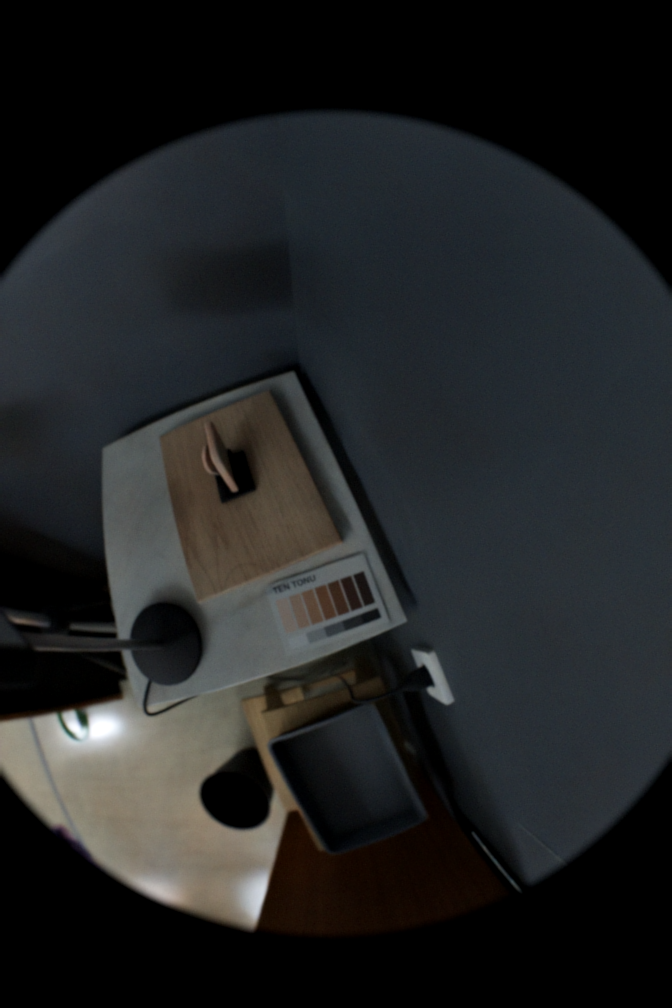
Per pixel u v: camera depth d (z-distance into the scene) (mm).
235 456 408
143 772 814
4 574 519
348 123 80
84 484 540
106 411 420
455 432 172
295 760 495
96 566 887
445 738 428
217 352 430
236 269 310
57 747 793
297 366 529
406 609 425
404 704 757
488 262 87
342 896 286
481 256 88
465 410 154
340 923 211
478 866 264
